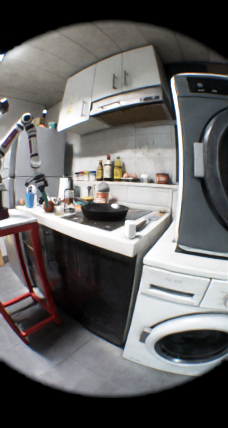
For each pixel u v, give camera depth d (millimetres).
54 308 738
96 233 486
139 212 846
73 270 628
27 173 1028
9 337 468
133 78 658
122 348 605
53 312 728
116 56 667
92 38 456
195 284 288
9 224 504
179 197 359
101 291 544
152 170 1030
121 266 468
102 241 472
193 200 332
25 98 1221
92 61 780
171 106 832
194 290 289
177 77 269
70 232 560
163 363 356
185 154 325
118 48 595
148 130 989
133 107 763
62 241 637
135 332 426
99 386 279
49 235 701
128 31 373
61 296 773
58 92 1295
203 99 251
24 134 910
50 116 1697
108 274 506
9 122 1217
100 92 817
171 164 942
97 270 535
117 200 1094
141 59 578
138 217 718
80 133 1311
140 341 386
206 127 278
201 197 318
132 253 414
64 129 1088
